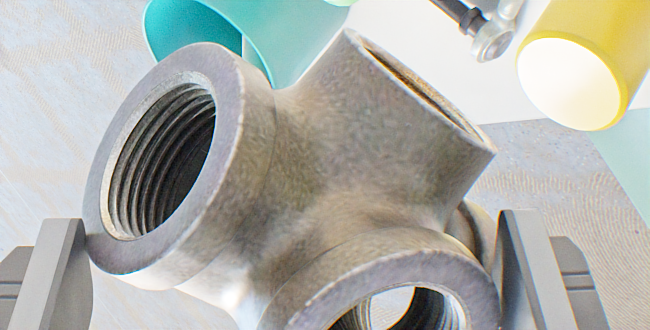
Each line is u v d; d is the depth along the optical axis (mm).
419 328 190
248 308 183
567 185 1244
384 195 180
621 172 776
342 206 180
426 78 539
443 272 167
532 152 1254
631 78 334
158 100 204
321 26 525
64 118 2135
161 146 209
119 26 1752
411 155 181
